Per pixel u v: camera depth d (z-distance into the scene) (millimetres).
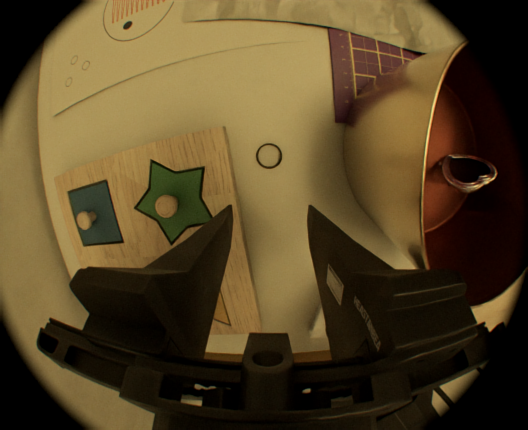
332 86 175
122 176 194
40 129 199
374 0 136
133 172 192
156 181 193
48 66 173
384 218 129
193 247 88
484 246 136
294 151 194
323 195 203
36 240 216
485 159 155
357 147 151
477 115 143
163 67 177
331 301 90
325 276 97
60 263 258
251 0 146
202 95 185
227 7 152
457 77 126
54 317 224
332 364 58
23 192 196
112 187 198
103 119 194
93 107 190
